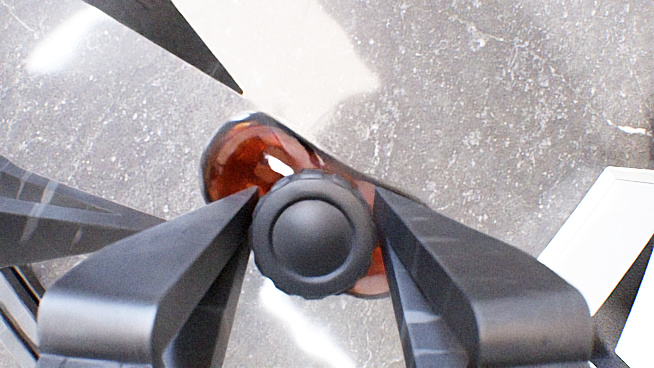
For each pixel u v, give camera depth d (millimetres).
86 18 364
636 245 323
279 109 380
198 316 113
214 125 377
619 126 400
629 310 409
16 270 358
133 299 73
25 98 365
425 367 104
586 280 347
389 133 387
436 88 387
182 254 91
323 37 378
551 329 70
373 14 379
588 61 394
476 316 71
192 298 89
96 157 373
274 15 374
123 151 374
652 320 272
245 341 391
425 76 386
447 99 388
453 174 393
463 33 385
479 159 393
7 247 123
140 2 119
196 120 376
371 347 398
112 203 157
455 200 394
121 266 83
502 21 387
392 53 383
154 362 72
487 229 398
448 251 94
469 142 392
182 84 373
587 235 384
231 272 122
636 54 397
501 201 397
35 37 362
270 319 391
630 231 339
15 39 361
